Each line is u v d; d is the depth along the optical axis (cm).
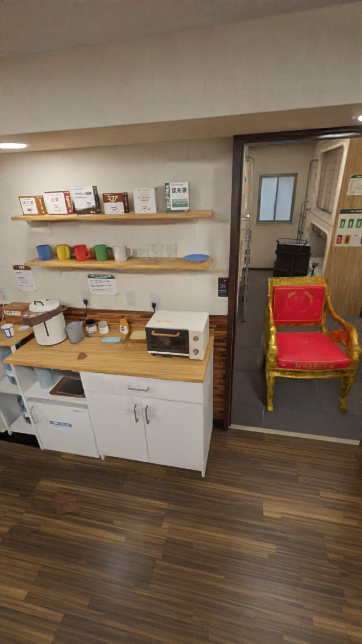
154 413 182.0
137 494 192.8
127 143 161.5
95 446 212.1
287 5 82.3
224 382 222.9
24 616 141.1
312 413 251.2
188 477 202.1
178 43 94.6
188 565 156.4
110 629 135.6
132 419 188.6
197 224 175.3
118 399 183.3
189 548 163.5
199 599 143.8
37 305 192.3
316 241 577.3
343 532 167.7
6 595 148.5
